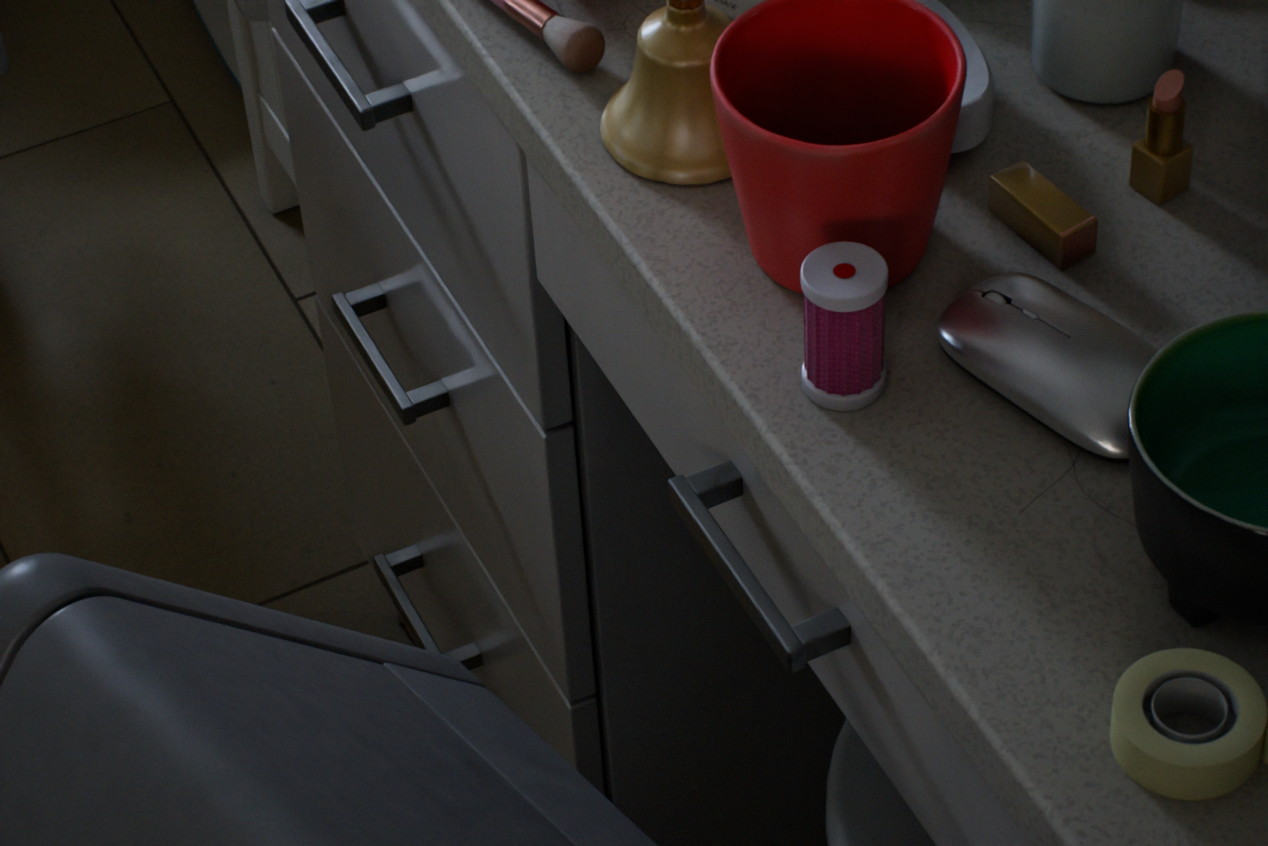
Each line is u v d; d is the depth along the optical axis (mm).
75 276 2507
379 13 1575
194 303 2475
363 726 1146
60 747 1067
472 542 1801
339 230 1844
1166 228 1281
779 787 1852
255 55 2419
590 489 1596
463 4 1419
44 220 2560
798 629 1217
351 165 1754
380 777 1101
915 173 1205
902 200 1214
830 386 1205
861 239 1224
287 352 2427
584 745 1745
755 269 1275
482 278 1567
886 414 1209
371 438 1970
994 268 1268
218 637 1138
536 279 1487
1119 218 1287
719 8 1380
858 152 1180
